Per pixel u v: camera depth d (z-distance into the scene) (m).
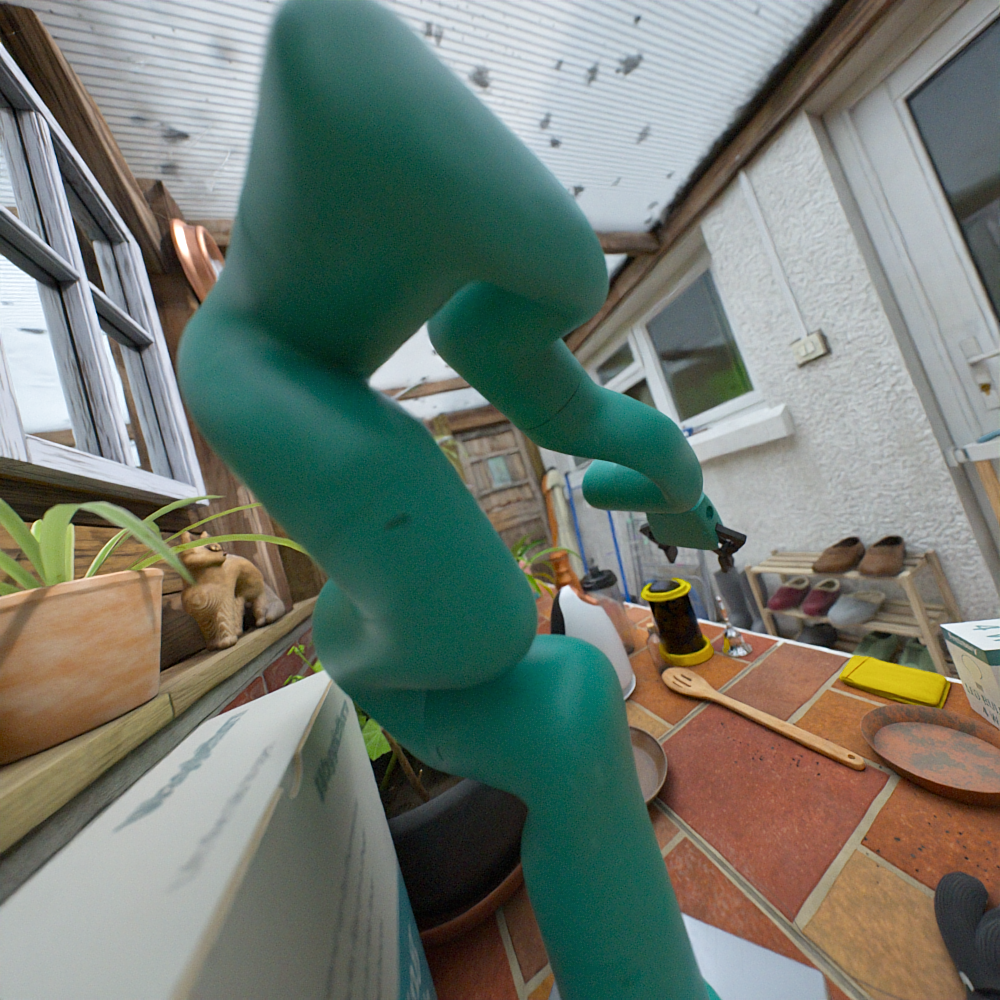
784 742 0.449
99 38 0.594
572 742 0.176
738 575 1.616
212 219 0.924
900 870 0.296
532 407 0.273
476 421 3.250
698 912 0.311
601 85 0.947
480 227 0.120
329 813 0.187
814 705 0.490
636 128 1.106
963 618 1.109
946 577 1.118
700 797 0.413
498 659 0.165
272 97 0.092
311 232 0.112
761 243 1.325
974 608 1.082
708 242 1.496
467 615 0.154
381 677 0.178
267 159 0.104
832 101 1.129
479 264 0.128
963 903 0.252
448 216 0.110
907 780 0.361
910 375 1.073
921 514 1.130
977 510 1.085
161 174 0.799
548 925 0.189
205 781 0.174
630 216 1.492
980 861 0.286
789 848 0.336
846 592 1.385
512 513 3.287
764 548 1.643
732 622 1.703
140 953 0.092
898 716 0.423
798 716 0.482
